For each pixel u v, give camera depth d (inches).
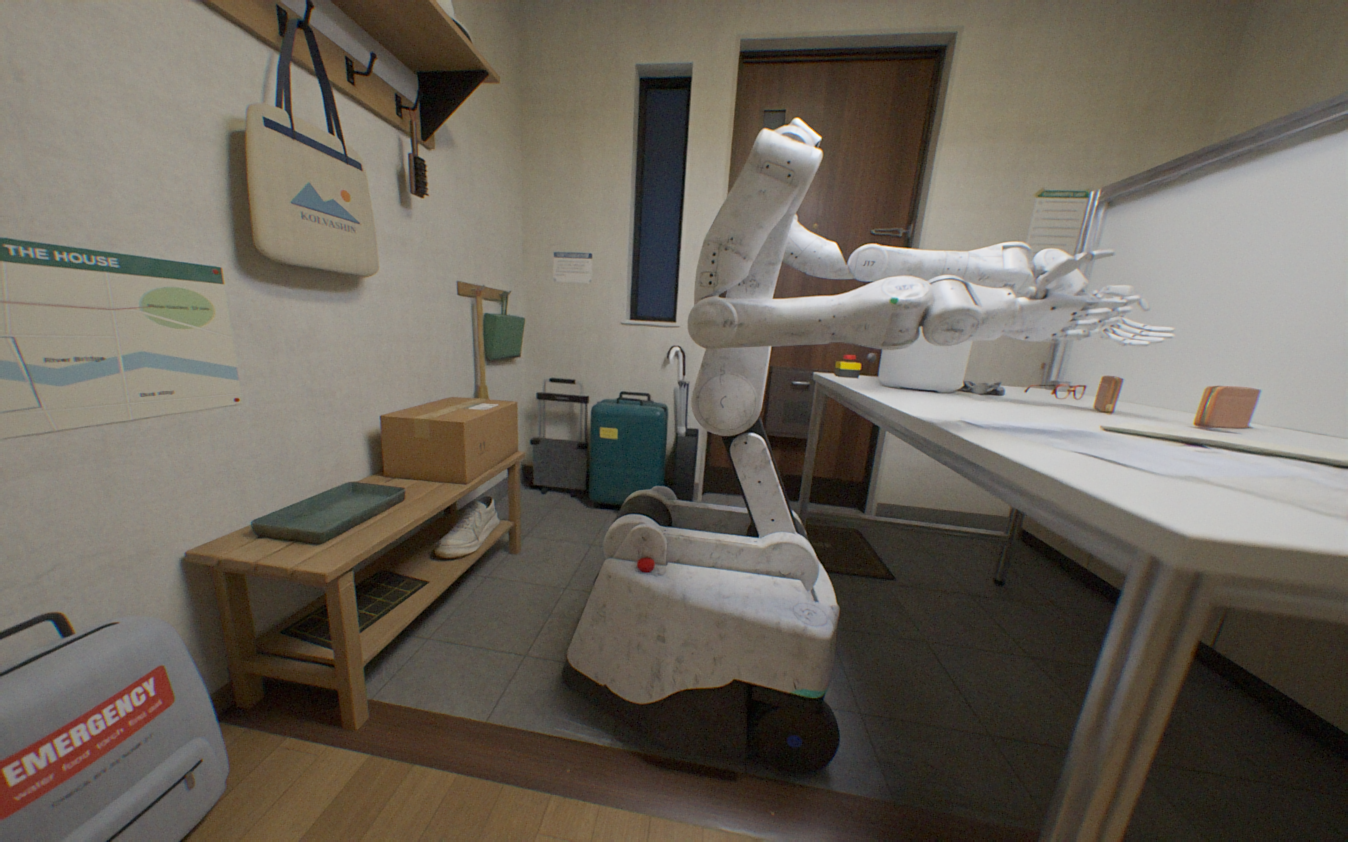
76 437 26.08
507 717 36.61
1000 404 37.46
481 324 66.10
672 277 83.44
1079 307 22.80
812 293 79.74
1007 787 33.23
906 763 34.66
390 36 44.12
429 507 41.36
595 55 72.93
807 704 30.29
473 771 31.96
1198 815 32.01
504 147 72.17
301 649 35.89
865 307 24.23
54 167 24.34
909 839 29.22
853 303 24.60
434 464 47.36
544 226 80.19
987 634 51.01
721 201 74.69
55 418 25.14
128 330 27.93
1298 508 14.26
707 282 25.83
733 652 31.17
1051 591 61.09
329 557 31.95
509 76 71.83
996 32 64.14
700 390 33.85
